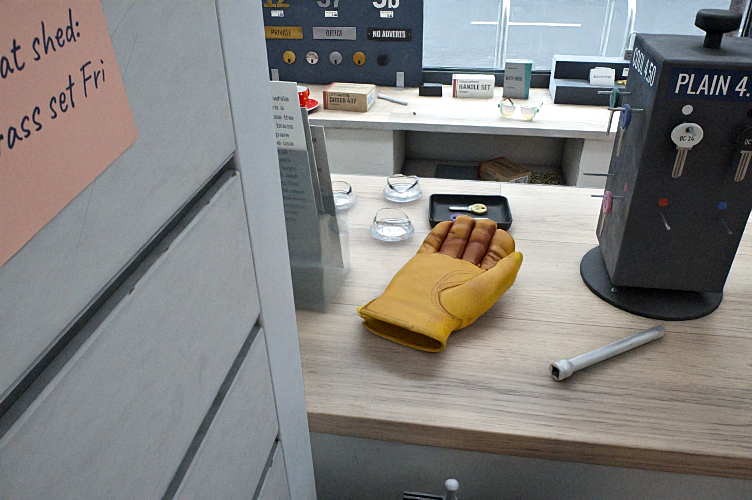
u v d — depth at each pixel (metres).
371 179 0.987
